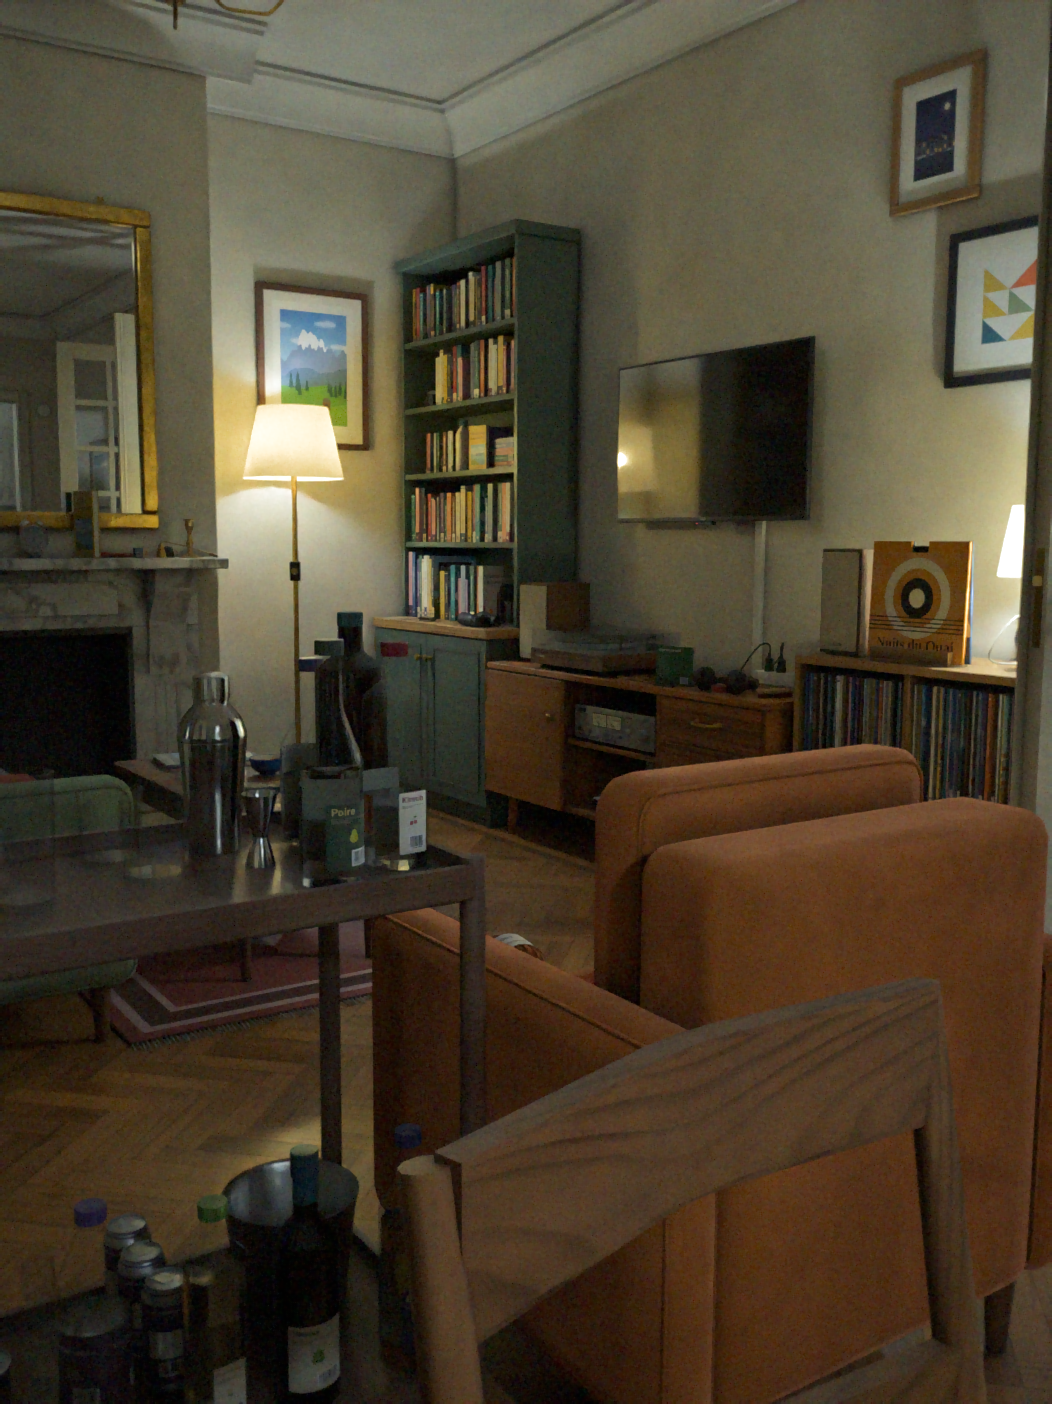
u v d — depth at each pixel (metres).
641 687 4.215
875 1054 0.742
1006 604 3.600
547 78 5.076
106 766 5.132
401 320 5.683
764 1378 1.471
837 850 1.478
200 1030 3.001
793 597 4.265
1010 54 3.482
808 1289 1.495
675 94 4.581
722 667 4.568
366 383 5.648
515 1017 1.571
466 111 5.526
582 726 4.543
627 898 1.553
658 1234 1.382
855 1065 0.735
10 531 4.562
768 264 4.263
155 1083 2.714
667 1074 0.656
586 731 4.526
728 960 1.387
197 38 4.679
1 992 2.749
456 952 1.702
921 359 3.784
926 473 3.795
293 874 1.537
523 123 5.326
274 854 1.634
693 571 4.662
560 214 5.182
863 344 3.958
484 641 5.028
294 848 1.666
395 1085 1.845
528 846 4.828
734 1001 1.393
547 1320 1.557
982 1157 1.655
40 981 2.789
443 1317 0.538
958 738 3.308
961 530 3.707
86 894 1.446
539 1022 1.531
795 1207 1.467
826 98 4.016
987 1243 1.679
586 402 5.119
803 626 4.237
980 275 3.583
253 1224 1.619
